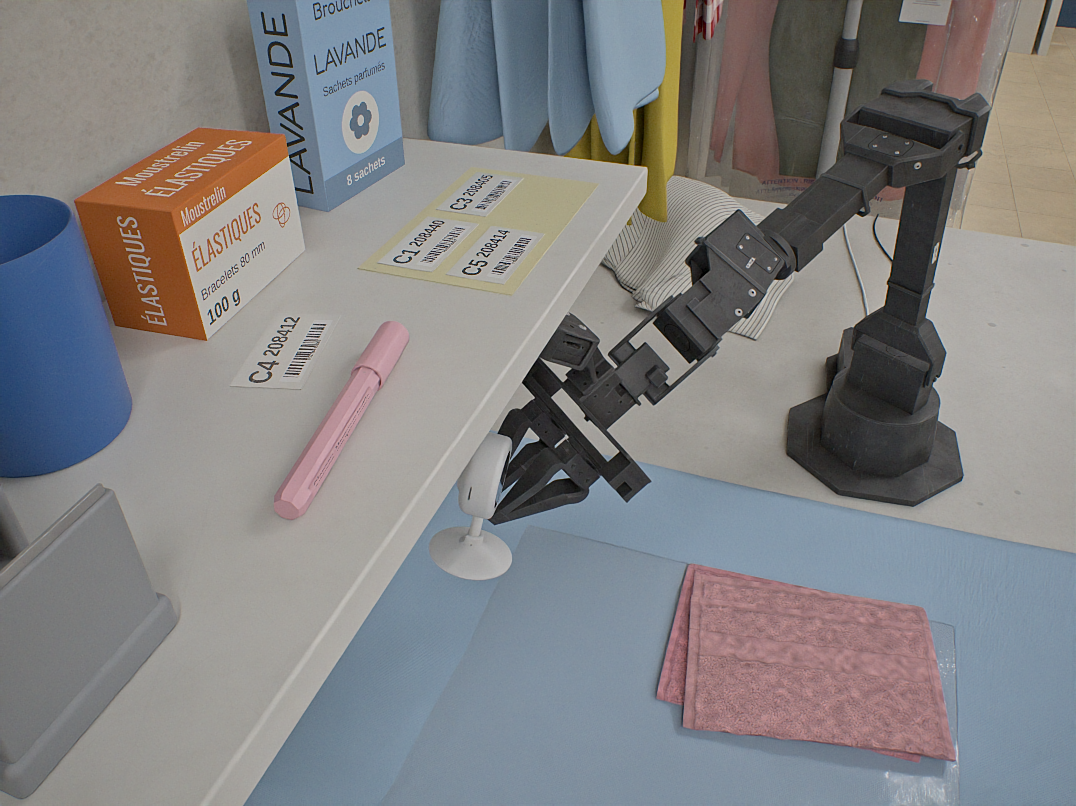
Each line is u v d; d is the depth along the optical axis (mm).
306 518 353
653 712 773
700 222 1370
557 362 602
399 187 625
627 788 715
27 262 328
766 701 762
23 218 381
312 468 358
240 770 270
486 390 423
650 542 942
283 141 502
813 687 773
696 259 710
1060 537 938
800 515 970
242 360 447
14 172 429
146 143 509
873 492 988
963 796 701
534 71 825
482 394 420
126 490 368
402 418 406
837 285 1395
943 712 750
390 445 390
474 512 638
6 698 241
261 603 317
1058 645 818
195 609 315
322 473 362
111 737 273
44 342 346
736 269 678
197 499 363
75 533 255
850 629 824
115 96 479
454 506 990
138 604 288
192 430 401
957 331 1280
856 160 749
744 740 749
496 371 436
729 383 1181
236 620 311
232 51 562
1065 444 1066
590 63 727
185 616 312
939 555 917
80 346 362
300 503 346
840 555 921
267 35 535
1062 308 1331
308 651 300
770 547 933
